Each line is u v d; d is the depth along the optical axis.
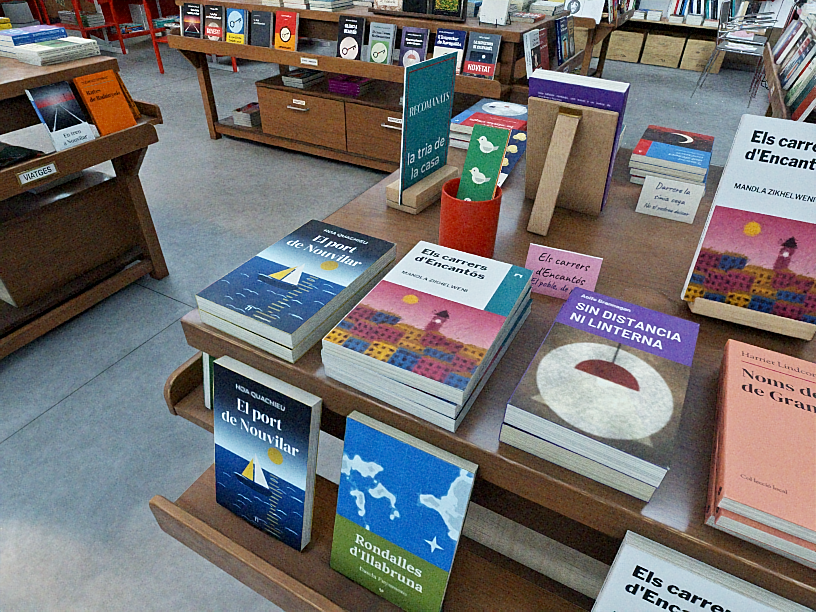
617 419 0.431
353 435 0.520
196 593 1.186
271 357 0.557
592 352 0.498
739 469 0.402
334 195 2.907
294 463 0.570
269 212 2.724
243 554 0.571
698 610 0.402
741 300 0.607
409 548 0.534
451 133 1.070
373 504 0.538
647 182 0.839
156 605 1.161
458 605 0.577
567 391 0.456
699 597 0.399
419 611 0.558
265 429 0.575
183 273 2.246
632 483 0.421
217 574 1.222
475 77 2.347
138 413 1.612
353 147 3.074
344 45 2.645
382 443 0.505
